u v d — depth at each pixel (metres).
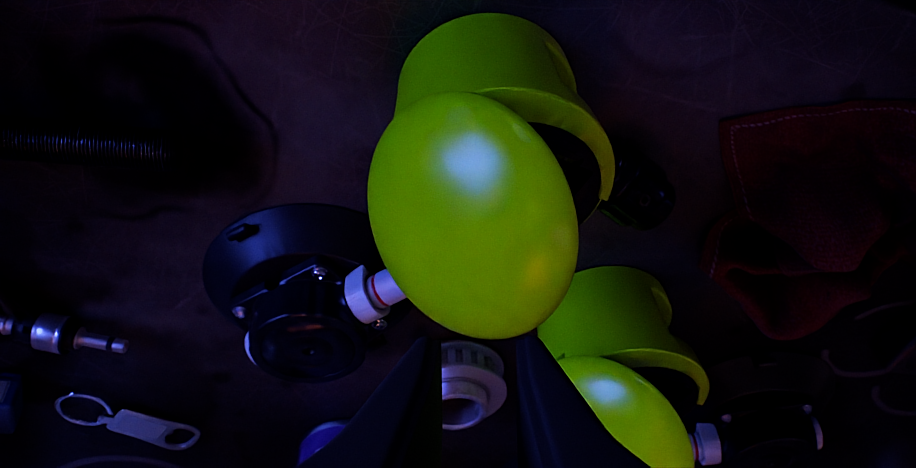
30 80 0.324
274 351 0.388
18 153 0.317
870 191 0.372
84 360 0.456
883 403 0.554
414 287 0.281
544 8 0.317
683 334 0.480
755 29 0.331
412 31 0.320
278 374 0.402
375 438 0.068
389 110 0.346
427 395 0.079
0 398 0.445
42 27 0.308
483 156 0.248
